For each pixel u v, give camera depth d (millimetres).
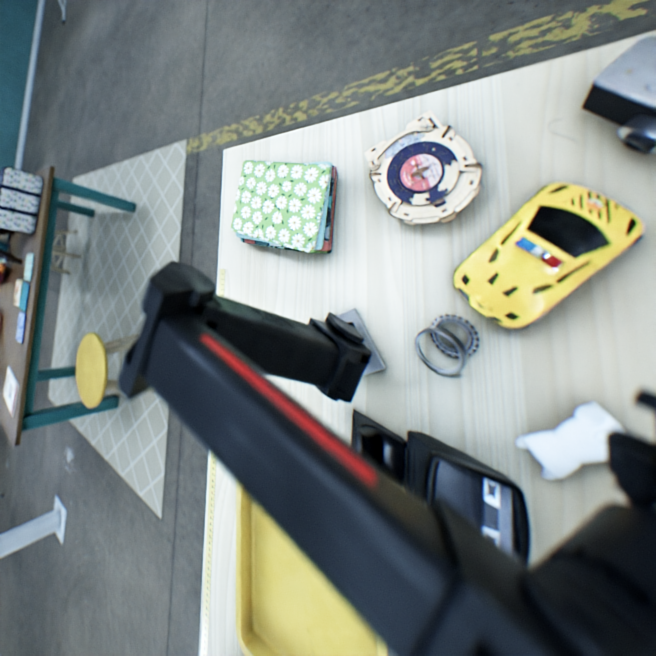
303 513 170
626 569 161
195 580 1478
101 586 1993
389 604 145
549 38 868
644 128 296
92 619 2014
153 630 1625
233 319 317
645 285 306
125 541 1883
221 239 719
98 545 2077
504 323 348
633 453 185
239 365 225
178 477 1645
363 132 521
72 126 3520
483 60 967
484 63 964
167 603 1582
